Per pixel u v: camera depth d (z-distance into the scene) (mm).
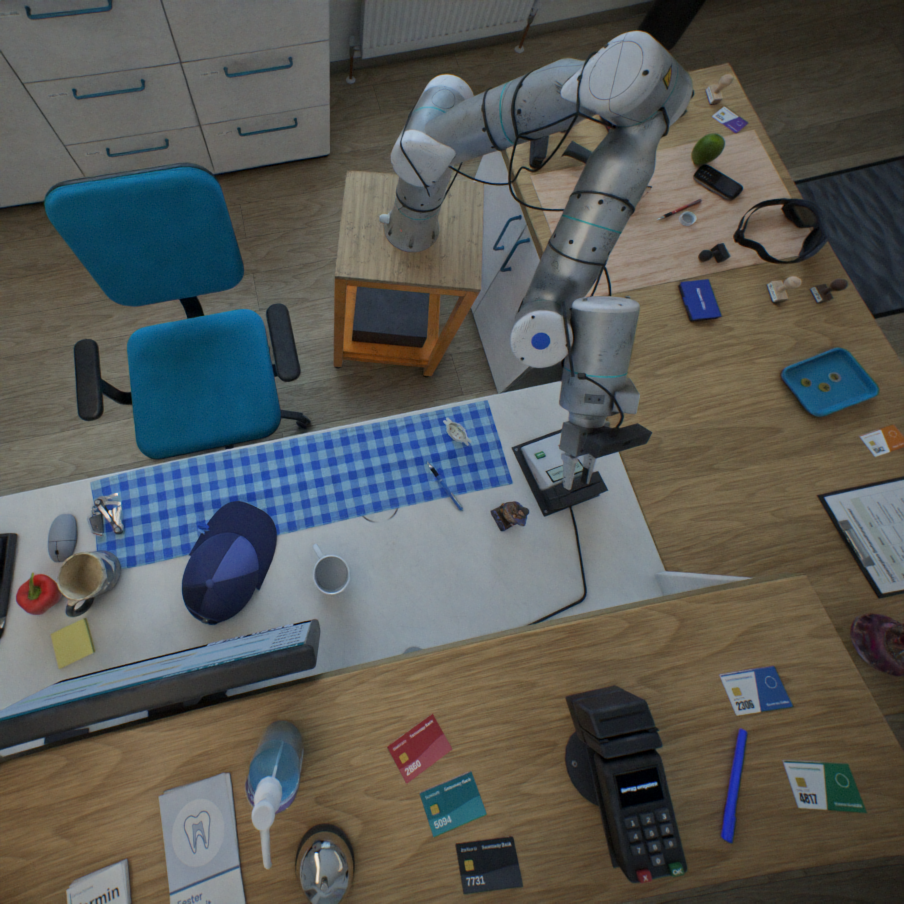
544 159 1513
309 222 2314
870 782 779
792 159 2407
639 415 1287
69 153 2053
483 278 1915
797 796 771
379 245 1432
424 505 1220
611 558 1187
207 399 1582
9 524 1205
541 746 783
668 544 1197
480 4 2310
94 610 1151
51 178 2142
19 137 1939
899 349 2137
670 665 816
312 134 2200
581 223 863
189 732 786
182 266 1432
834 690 810
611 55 751
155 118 1971
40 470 1983
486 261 1859
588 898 734
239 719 791
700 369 1323
